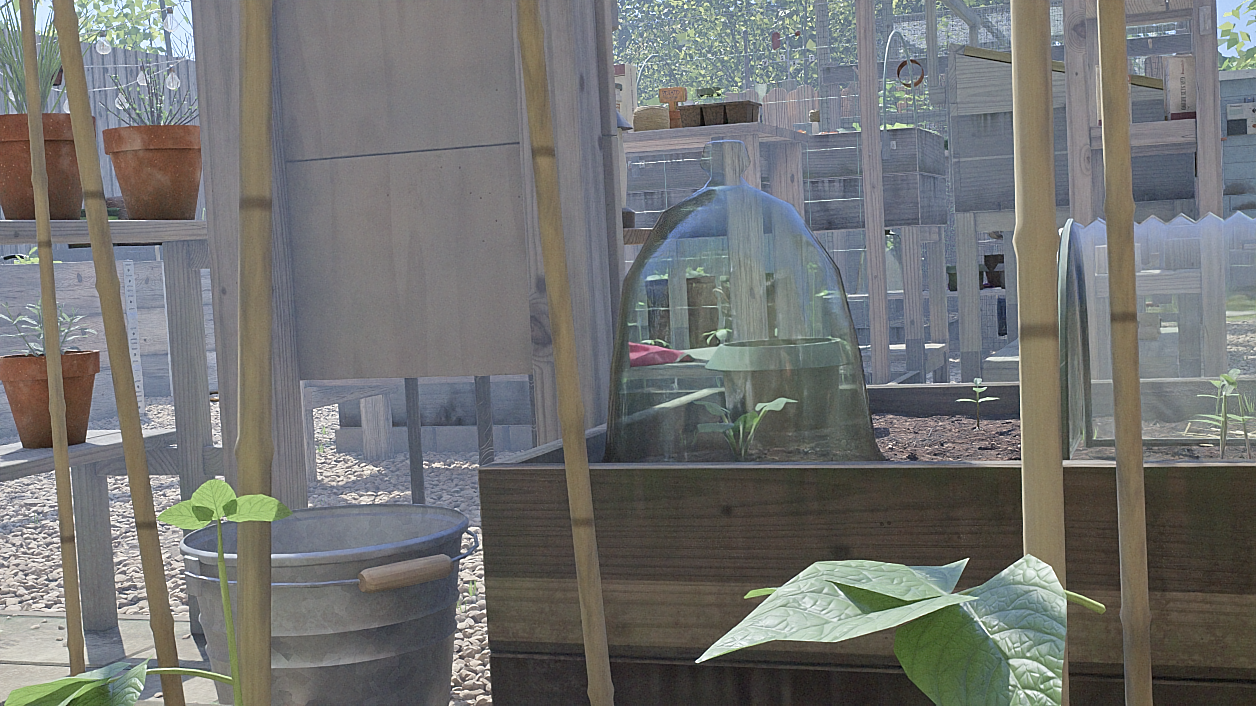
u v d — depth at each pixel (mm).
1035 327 540
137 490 1050
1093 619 1152
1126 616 848
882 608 464
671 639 1266
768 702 1242
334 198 1823
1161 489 1129
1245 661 1118
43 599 2461
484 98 1749
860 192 4136
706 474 1244
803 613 462
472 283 1772
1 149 1728
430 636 1430
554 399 1670
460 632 2099
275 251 1811
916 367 4126
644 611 1272
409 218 1792
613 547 1276
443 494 3323
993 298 6559
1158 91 3392
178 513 585
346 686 1381
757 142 3209
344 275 1827
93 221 1017
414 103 1779
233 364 1803
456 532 1442
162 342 6442
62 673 1971
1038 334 540
